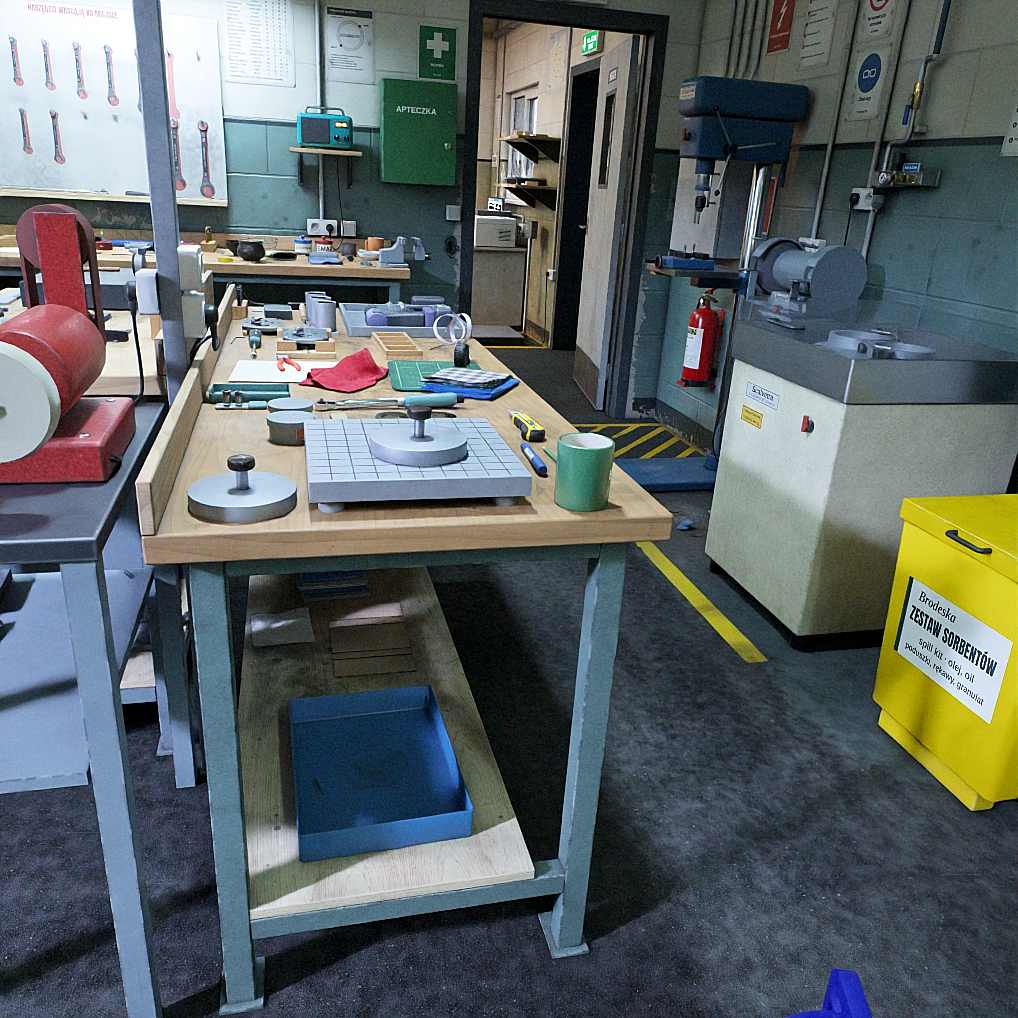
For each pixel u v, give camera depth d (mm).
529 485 1154
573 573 2988
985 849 1811
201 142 3948
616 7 4208
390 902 1372
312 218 4236
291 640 2063
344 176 4199
